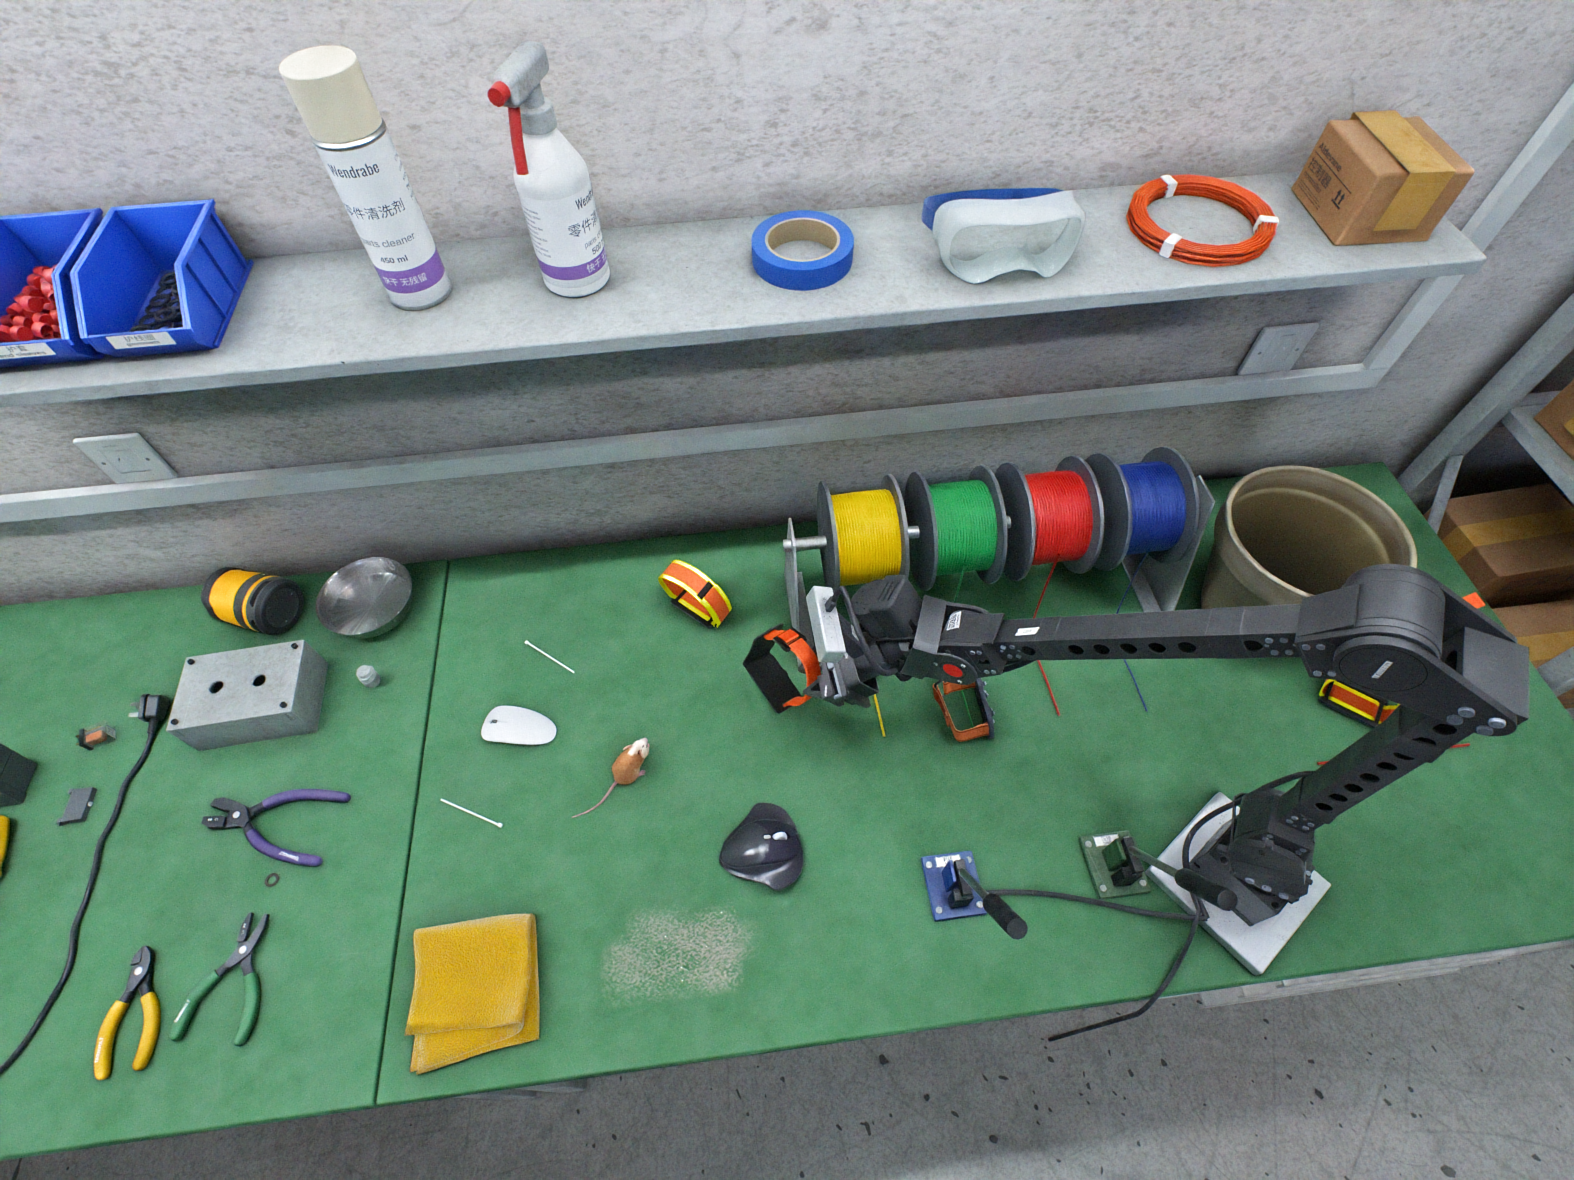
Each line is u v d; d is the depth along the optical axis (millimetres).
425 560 1387
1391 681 604
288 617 1267
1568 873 1043
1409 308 1162
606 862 1070
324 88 662
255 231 877
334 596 1296
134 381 789
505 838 1090
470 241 911
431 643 1264
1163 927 1014
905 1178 1518
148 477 1141
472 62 768
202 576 1351
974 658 876
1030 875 1052
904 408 1217
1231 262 863
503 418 1142
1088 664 1226
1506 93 919
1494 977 1694
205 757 1162
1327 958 991
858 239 902
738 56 791
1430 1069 1603
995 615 871
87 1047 957
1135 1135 1550
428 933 985
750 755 1152
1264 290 864
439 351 805
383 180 734
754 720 1182
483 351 808
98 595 1359
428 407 1109
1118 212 924
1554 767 1124
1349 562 1174
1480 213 1042
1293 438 1397
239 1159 1550
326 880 1062
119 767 1156
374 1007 977
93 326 776
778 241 893
